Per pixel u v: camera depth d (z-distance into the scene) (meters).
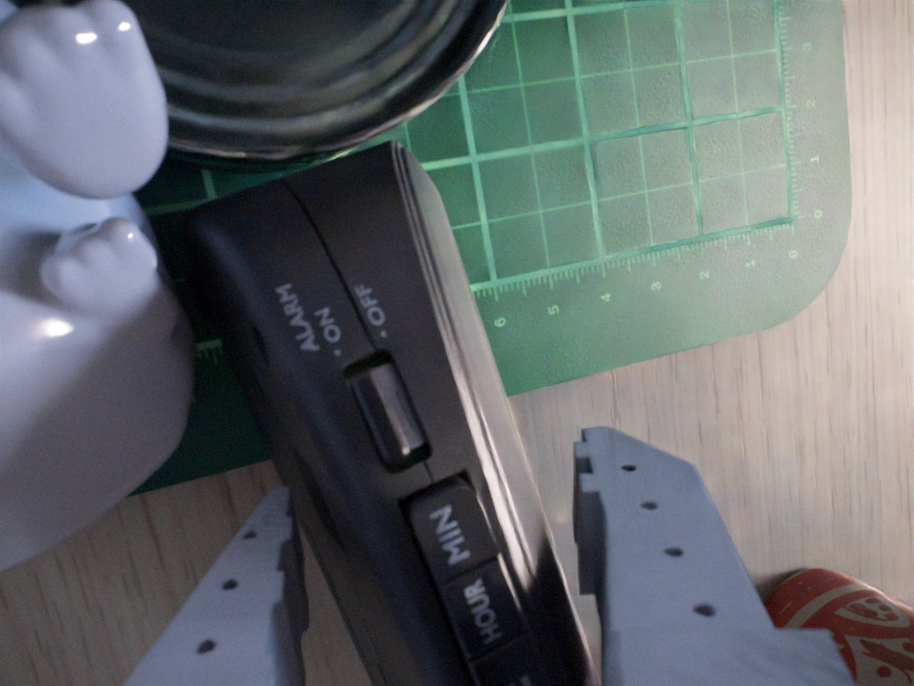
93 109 0.060
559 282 0.153
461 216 0.145
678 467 0.102
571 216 0.152
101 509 0.108
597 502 0.098
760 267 0.168
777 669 0.055
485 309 0.149
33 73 0.055
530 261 0.151
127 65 0.061
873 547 0.197
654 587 0.078
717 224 0.163
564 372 0.157
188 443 0.135
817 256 0.173
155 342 0.089
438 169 0.142
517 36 0.142
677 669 0.056
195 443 0.135
